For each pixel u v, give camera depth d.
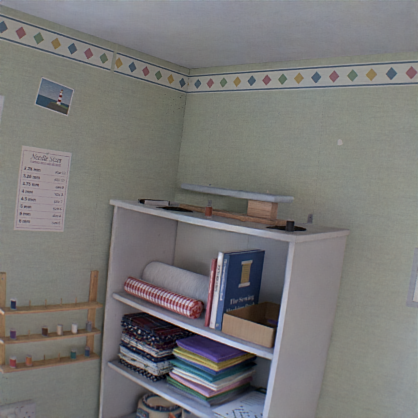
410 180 1.410
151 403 1.656
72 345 1.607
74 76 1.690
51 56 1.614
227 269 1.434
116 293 1.698
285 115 1.780
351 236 1.505
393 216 1.422
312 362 1.341
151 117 1.981
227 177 1.904
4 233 1.441
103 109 1.790
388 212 1.437
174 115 2.087
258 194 1.504
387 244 1.413
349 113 1.605
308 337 1.310
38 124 1.569
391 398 1.251
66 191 1.643
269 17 1.356
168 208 1.627
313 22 1.349
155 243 1.886
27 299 1.482
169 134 2.060
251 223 1.456
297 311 1.251
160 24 1.539
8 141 1.476
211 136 2.003
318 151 1.658
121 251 1.747
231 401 1.397
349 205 1.535
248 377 1.505
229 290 1.439
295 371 1.256
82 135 1.712
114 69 1.834
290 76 1.798
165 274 1.755
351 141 1.580
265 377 1.546
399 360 1.275
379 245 1.431
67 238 1.638
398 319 1.320
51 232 1.587
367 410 1.289
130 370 1.598
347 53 1.620
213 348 1.473
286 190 1.712
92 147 1.745
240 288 1.484
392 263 1.386
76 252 1.664
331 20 1.311
